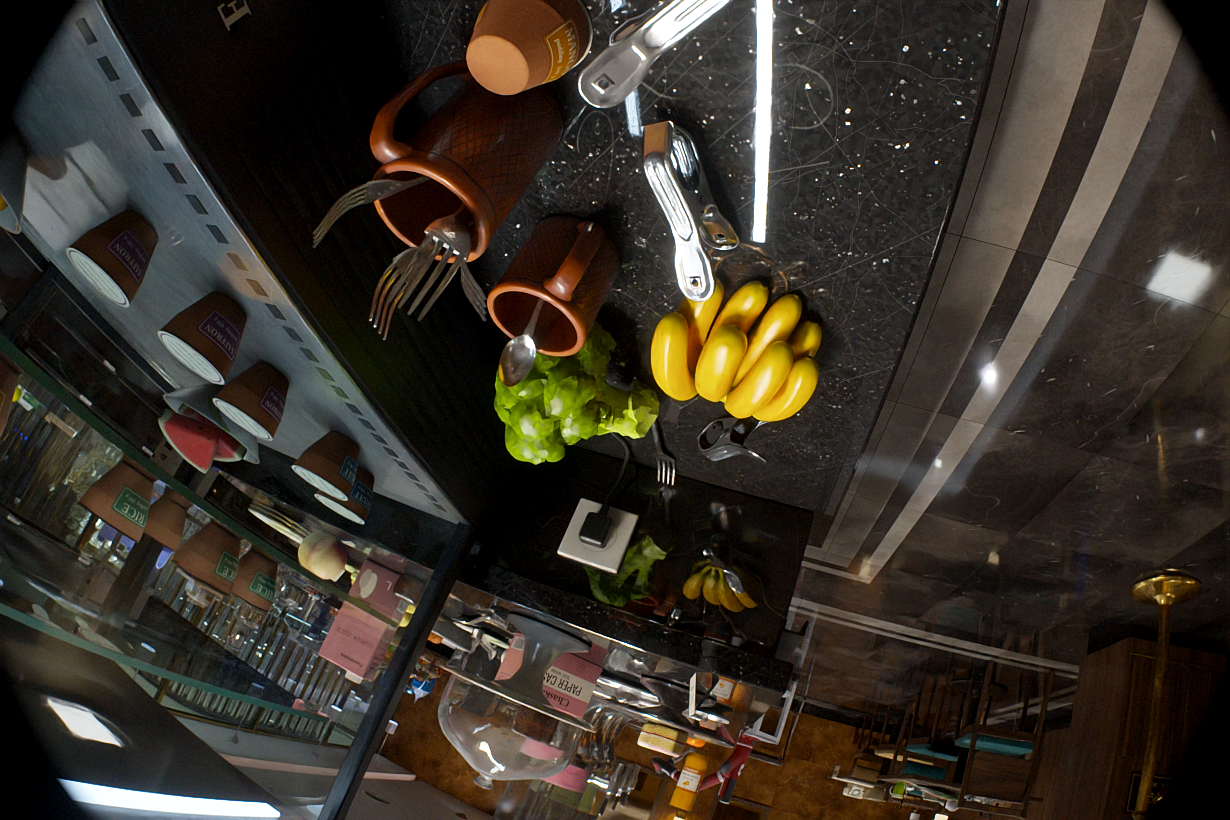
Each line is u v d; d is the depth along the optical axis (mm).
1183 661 1953
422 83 356
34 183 443
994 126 886
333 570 947
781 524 802
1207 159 715
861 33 297
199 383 781
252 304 465
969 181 995
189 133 306
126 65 257
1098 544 1754
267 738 4629
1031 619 2445
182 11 267
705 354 505
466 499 758
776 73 340
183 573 3507
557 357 573
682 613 756
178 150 313
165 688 3579
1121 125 764
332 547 948
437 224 349
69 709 470
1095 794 1838
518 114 385
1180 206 808
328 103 402
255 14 316
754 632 731
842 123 351
